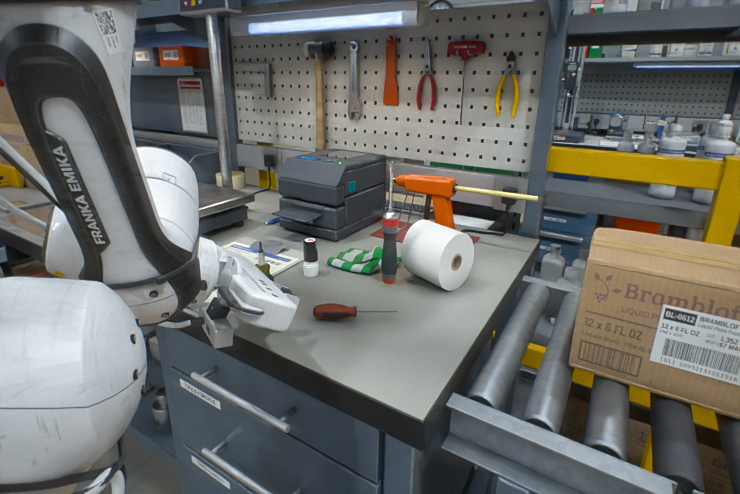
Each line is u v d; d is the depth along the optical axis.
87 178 0.306
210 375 0.822
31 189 1.499
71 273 0.449
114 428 0.239
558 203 1.241
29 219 0.473
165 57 1.553
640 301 0.548
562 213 2.956
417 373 0.593
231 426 0.829
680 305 0.526
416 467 0.619
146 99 1.916
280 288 0.659
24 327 0.213
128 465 1.554
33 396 0.206
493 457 0.559
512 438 0.546
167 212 0.406
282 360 0.623
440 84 1.169
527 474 0.536
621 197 1.184
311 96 1.416
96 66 0.275
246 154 1.637
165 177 0.430
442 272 0.796
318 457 0.702
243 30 1.201
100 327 0.232
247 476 0.777
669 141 1.128
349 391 0.562
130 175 0.316
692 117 2.999
